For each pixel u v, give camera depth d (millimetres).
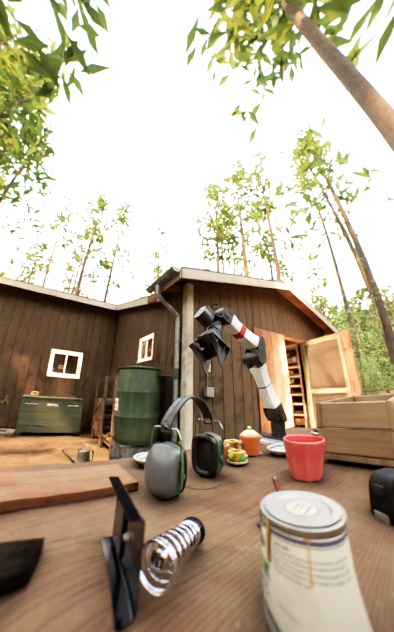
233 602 166
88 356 4843
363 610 135
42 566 194
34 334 4293
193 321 2747
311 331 4824
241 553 229
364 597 172
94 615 154
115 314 5551
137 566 172
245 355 921
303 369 4309
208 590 178
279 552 155
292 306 4583
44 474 400
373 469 454
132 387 2342
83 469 458
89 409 4494
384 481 282
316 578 135
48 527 257
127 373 2425
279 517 170
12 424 3571
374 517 275
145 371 2446
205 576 195
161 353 3064
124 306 4710
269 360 3441
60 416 3755
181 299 2932
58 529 256
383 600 171
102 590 174
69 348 4642
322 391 3799
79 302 5082
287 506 192
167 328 3083
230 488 429
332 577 134
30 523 259
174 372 2475
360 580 185
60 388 4286
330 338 3861
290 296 4425
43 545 217
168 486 363
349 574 138
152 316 3645
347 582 135
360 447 486
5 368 3790
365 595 173
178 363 2536
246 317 3443
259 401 3009
